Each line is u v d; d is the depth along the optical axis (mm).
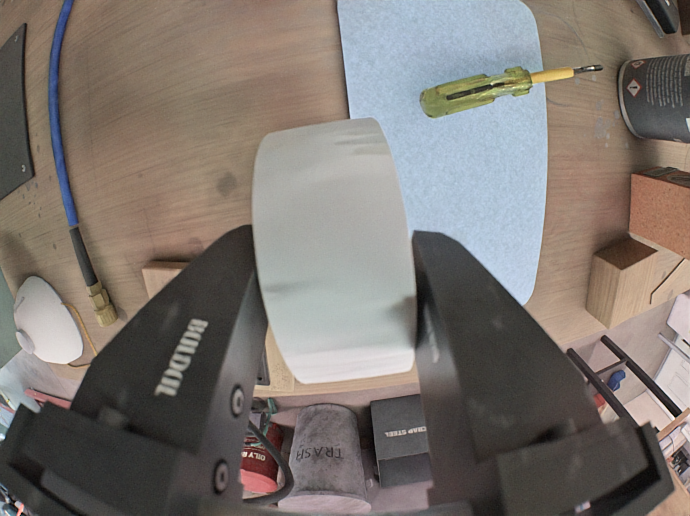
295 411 1561
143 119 175
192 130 182
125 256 217
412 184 198
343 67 170
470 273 76
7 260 212
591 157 192
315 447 1229
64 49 135
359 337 78
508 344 56
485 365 52
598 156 191
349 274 72
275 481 1268
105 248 214
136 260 219
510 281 231
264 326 84
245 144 188
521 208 206
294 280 72
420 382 73
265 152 83
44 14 110
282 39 160
